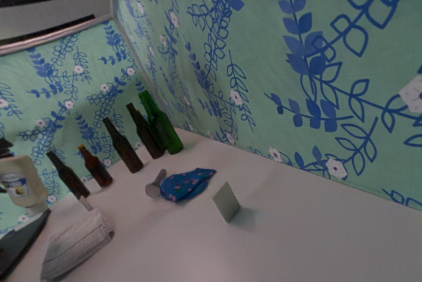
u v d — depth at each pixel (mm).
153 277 309
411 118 182
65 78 857
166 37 560
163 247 364
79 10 1915
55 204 906
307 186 354
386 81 184
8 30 1716
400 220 226
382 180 252
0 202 824
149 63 869
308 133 328
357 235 238
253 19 278
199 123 761
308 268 231
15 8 1713
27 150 835
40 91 819
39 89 816
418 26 142
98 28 878
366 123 230
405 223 220
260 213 347
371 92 204
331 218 278
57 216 745
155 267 327
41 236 636
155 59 764
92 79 916
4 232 851
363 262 207
